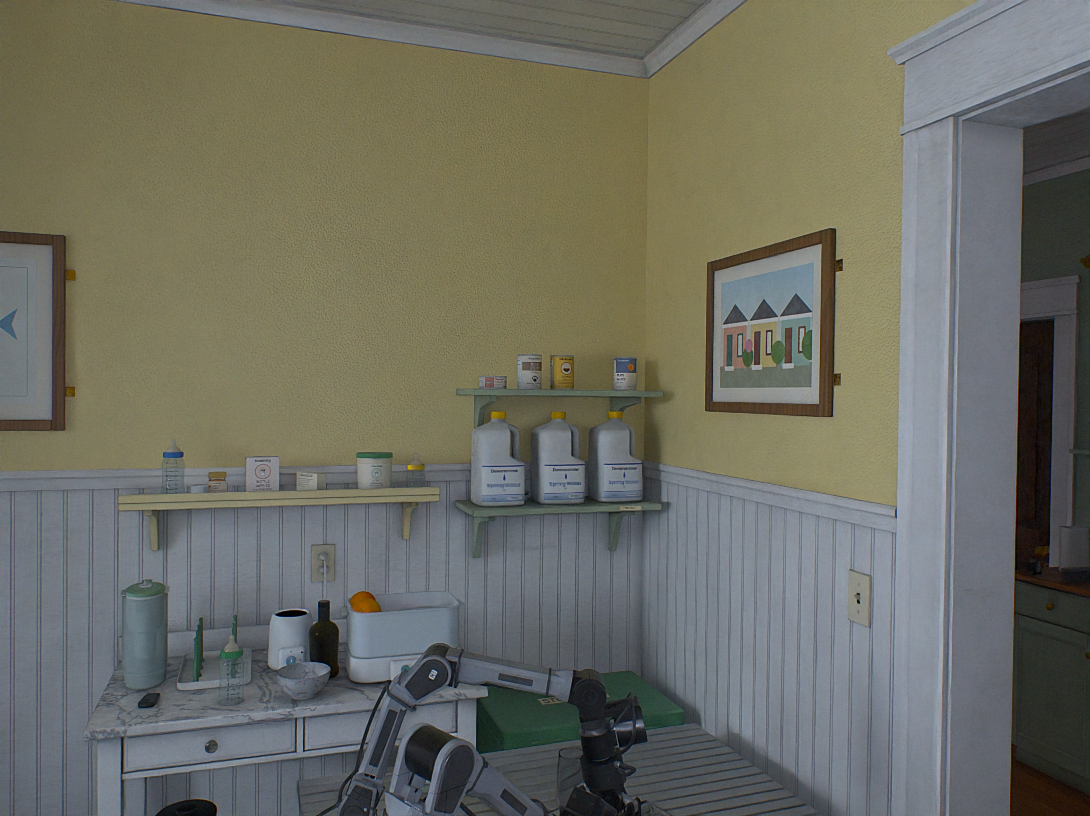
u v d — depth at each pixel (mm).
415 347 2641
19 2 2275
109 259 2357
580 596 2838
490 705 2488
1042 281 4127
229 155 2454
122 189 2364
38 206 2298
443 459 2677
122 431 2376
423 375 2651
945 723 1622
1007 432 1649
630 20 2549
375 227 2594
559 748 2140
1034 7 1424
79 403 2339
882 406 1796
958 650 1619
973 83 1545
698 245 2553
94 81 2337
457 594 2700
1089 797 3457
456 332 2683
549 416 2791
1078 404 3990
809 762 2026
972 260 1612
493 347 2724
